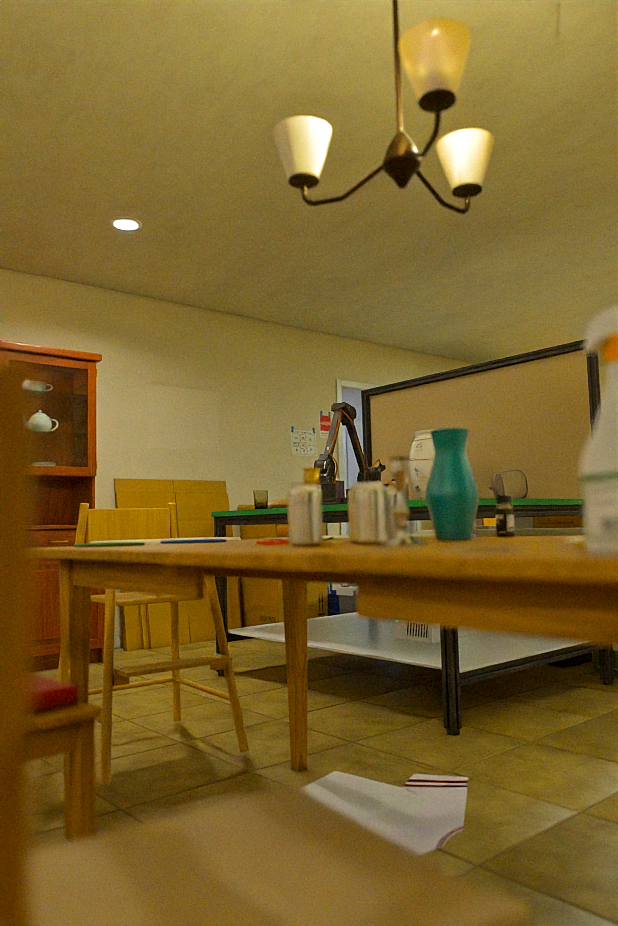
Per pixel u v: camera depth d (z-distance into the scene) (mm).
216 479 5577
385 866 625
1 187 3578
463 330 6485
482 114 3050
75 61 2636
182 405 5437
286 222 4080
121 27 2464
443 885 590
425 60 1333
